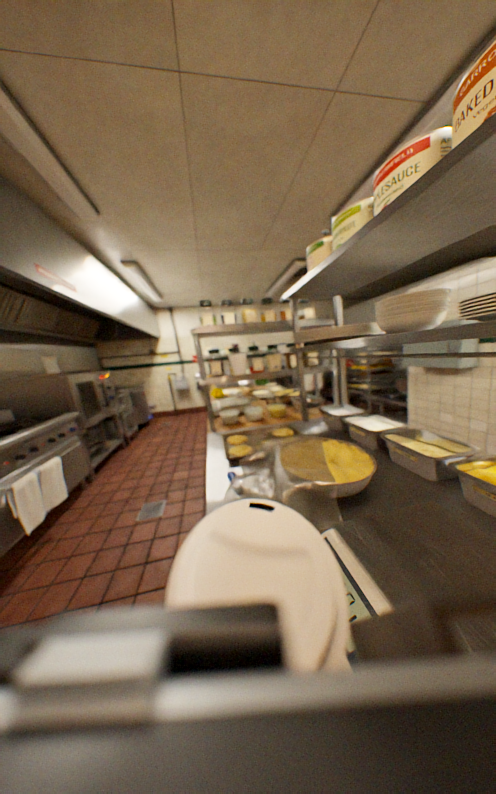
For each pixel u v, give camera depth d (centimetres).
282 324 101.6
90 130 88.5
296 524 11.8
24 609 94.0
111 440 257.9
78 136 90.4
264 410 135.3
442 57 75.3
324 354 389.5
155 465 216.5
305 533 11.4
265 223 161.9
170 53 68.5
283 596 9.2
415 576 25.6
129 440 274.0
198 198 131.0
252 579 9.8
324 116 91.0
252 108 85.7
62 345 286.6
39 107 79.4
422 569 26.3
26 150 88.8
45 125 85.3
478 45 72.8
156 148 98.3
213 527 12.0
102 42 64.9
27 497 116.0
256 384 238.4
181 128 90.8
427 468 51.1
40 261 113.0
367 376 285.0
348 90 82.6
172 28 63.4
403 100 87.6
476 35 70.5
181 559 10.7
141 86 76.0
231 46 68.1
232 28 64.4
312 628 8.3
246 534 11.5
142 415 337.3
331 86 80.8
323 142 102.5
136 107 82.0
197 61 70.9
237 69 73.7
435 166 31.3
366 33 67.9
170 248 185.5
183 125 89.7
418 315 47.2
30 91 74.7
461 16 66.1
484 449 156.4
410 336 39.7
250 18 62.8
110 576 105.4
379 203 48.9
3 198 96.6
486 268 137.9
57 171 99.8
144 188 120.0
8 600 98.4
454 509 42.9
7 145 91.4
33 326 228.4
